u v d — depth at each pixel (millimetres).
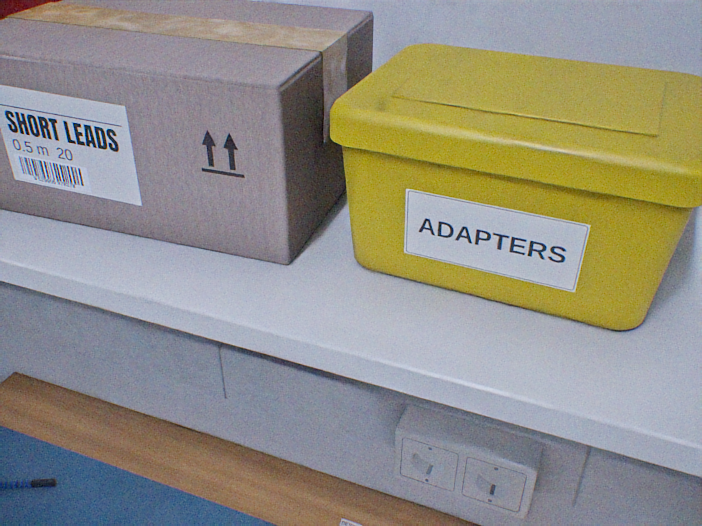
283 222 413
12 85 424
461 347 367
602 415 326
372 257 416
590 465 700
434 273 403
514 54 445
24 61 411
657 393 338
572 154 322
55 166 449
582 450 697
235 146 394
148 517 872
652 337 375
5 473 930
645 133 332
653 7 496
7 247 449
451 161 349
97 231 467
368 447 876
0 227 471
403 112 357
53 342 955
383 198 387
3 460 949
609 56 523
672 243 336
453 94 377
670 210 322
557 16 522
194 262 435
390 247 406
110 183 441
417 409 746
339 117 364
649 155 313
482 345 368
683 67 509
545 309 385
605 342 371
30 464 943
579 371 351
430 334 376
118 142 421
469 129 340
